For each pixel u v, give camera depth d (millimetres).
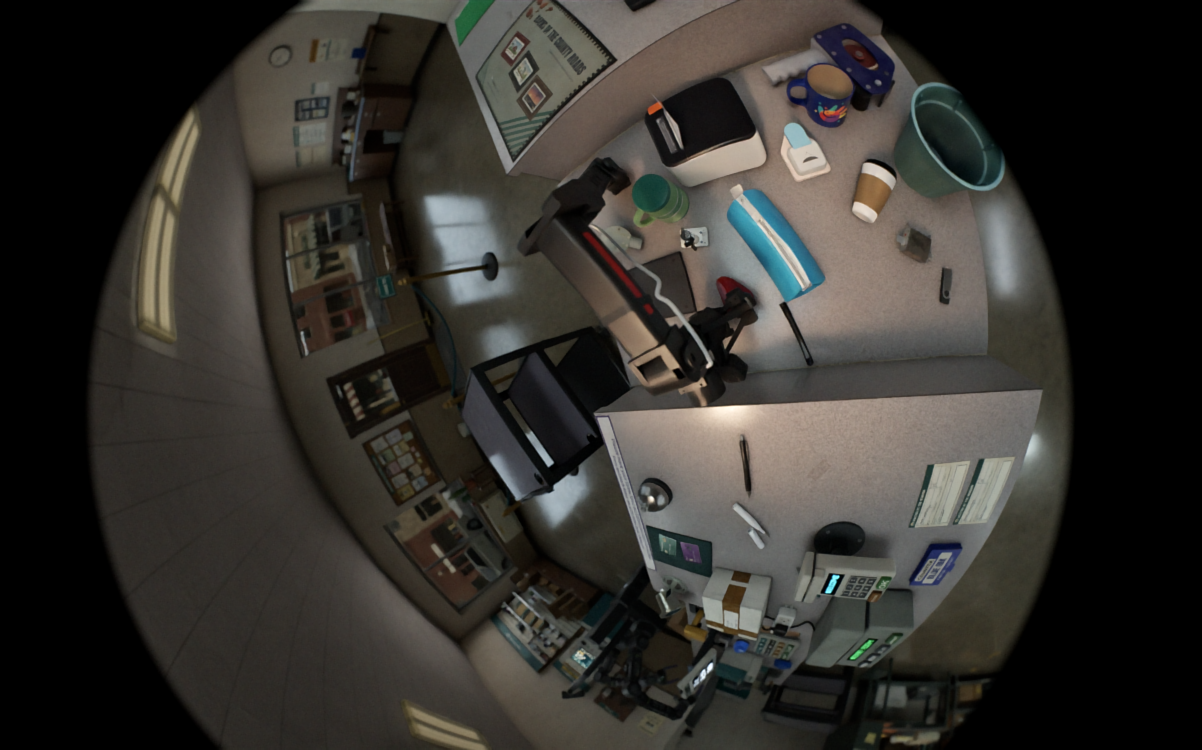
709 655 767
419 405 4140
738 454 411
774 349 433
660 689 2367
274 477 1473
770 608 474
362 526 3215
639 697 843
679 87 235
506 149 412
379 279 1599
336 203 2673
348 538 2725
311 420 2762
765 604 415
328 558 1797
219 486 620
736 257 404
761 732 1133
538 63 231
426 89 1509
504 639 3969
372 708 700
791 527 375
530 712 2383
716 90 168
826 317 331
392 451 3743
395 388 3832
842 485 282
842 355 333
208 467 555
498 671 3234
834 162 176
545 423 1615
